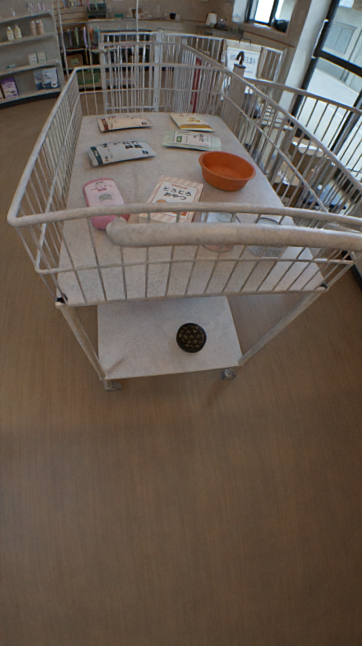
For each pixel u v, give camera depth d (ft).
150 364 2.593
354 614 1.869
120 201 1.327
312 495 2.614
